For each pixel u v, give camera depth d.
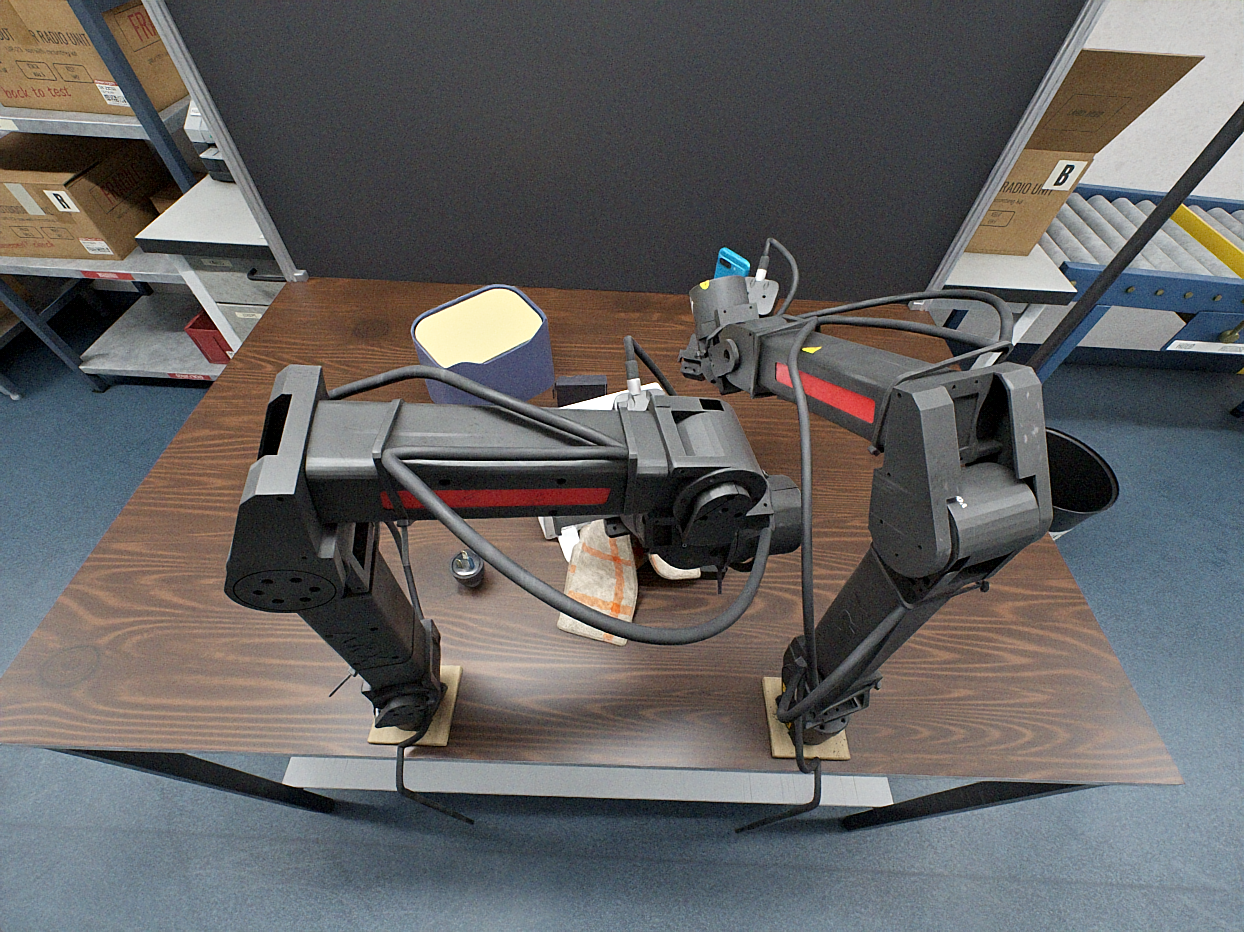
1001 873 1.271
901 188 0.941
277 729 0.587
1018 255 1.319
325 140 0.903
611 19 0.766
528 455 0.263
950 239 1.012
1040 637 0.685
